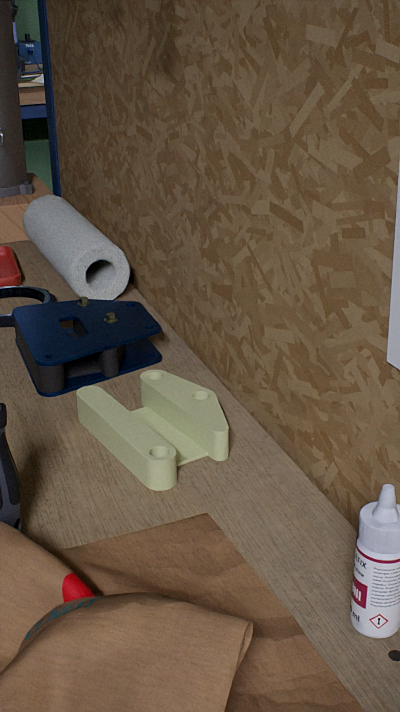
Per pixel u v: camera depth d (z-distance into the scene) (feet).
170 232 2.911
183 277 2.864
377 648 1.631
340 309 1.913
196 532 1.948
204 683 1.358
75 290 3.130
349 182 1.787
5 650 1.613
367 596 1.614
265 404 2.397
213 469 2.190
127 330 2.694
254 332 2.385
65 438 2.336
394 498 1.557
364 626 1.645
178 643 1.397
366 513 1.588
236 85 2.223
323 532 1.952
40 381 2.535
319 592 1.774
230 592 1.770
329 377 2.016
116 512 2.032
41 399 2.535
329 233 1.902
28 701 1.371
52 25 3.995
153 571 1.827
